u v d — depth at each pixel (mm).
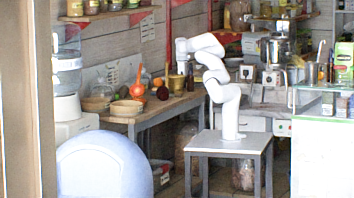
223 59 6805
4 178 1357
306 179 4667
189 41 5214
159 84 5641
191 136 5971
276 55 5402
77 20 4817
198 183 5601
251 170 5707
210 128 5643
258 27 5933
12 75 1356
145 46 5848
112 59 5460
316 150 4618
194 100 5451
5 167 1356
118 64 5490
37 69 1395
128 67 5612
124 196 3533
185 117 6385
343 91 4502
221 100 4869
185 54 5495
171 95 5330
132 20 5612
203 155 4818
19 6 1361
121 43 5550
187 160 4846
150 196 3663
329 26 8322
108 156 3568
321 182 4634
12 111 1363
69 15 4860
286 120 5397
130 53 5666
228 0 7099
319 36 8380
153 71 5978
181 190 5429
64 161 3615
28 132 1405
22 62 1378
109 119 4778
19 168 1390
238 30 6711
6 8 1331
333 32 8068
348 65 4746
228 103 4942
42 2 1416
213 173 6163
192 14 6490
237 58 6664
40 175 1423
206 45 5165
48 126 1456
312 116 4596
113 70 5438
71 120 4409
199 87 5631
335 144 4568
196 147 4831
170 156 6312
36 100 1401
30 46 1388
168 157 6283
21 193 1399
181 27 6333
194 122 6010
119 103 4929
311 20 8387
